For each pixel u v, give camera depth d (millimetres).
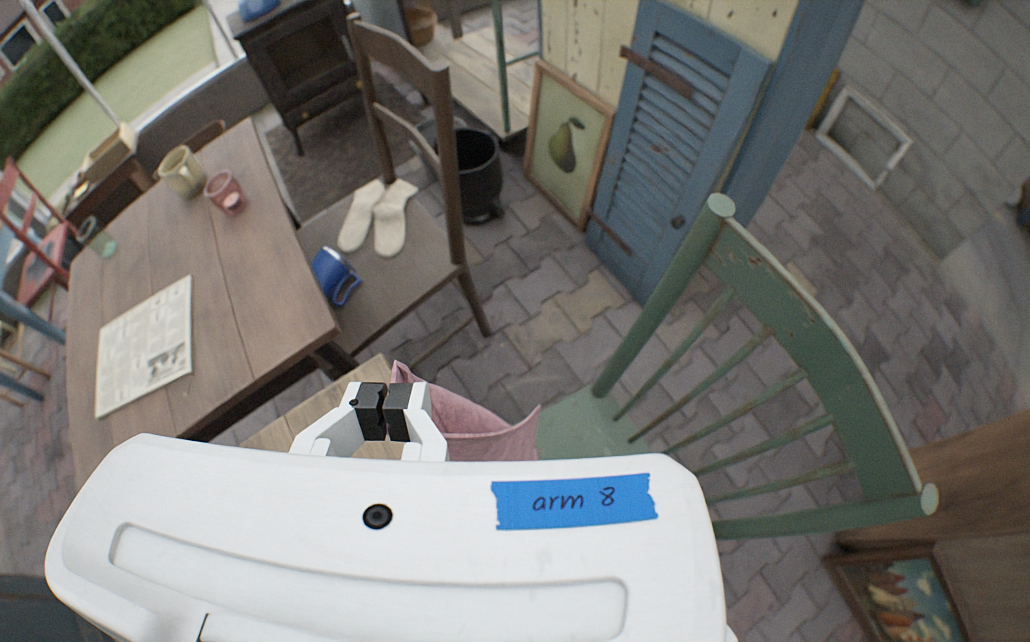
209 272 653
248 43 1223
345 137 1854
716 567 80
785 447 1087
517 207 1558
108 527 82
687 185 888
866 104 1265
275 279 625
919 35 815
